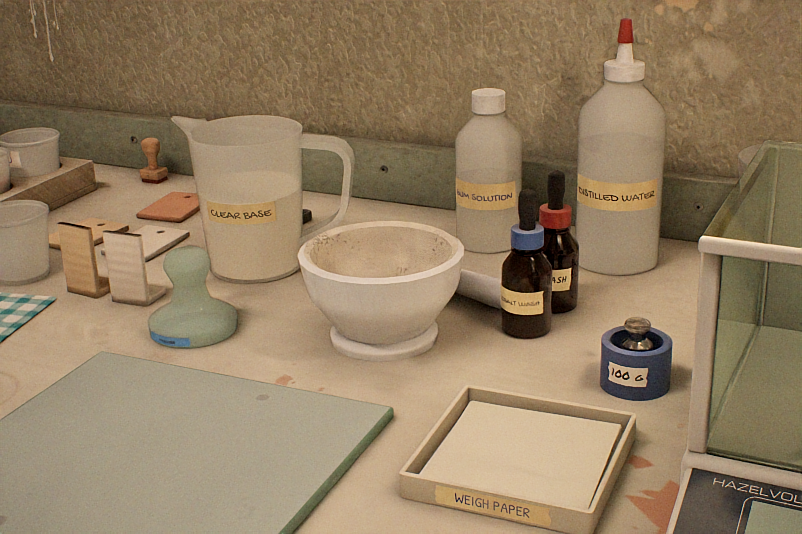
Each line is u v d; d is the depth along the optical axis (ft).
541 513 2.112
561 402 2.444
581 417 2.437
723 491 1.918
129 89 4.240
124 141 4.261
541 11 3.439
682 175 3.389
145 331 2.972
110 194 4.017
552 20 3.434
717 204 3.350
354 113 3.851
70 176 3.935
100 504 2.199
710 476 1.945
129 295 3.122
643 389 2.545
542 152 3.600
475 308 3.038
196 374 2.683
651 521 2.137
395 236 2.970
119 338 2.938
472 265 3.313
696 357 1.907
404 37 3.669
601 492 2.130
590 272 3.238
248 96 4.016
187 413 2.514
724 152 3.346
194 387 2.624
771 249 1.760
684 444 2.382
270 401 2.552
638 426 2.454
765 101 3.243
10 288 3.264
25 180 3.840
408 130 3.783
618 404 2.544
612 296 3.082
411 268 2.959
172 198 3.894
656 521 2.133
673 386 2.612
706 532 1.867
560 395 2.590
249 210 3.134
